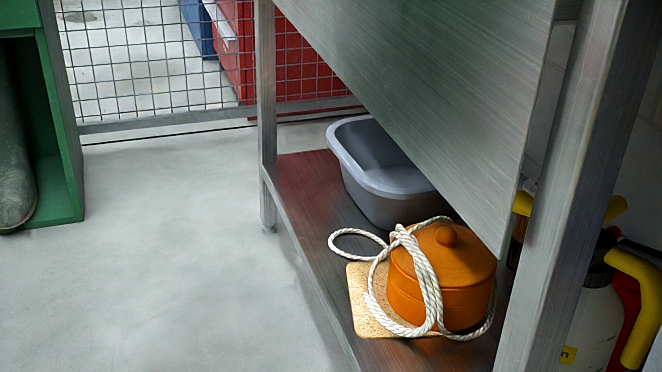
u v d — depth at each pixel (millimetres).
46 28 1362
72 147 1555
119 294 1352
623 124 402
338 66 784
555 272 457
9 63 1476
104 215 1596
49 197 1622
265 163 1439
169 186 1721
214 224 1578
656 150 1092
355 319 1018
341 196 1333
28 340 1233
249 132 2004
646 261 734
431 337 995
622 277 872
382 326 1006
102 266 1428
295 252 1492
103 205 1634
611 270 771
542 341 495
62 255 1457
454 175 537
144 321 1286
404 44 595
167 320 1290
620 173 1181
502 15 438
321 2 813
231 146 1922
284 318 1305
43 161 1774
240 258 1467
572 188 419
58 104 1404
